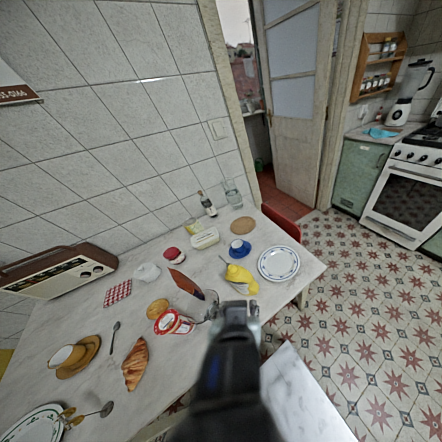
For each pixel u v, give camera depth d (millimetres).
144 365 427
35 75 403
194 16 502
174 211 823
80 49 419
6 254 549
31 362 474
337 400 840
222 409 64
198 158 747
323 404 332
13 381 445
